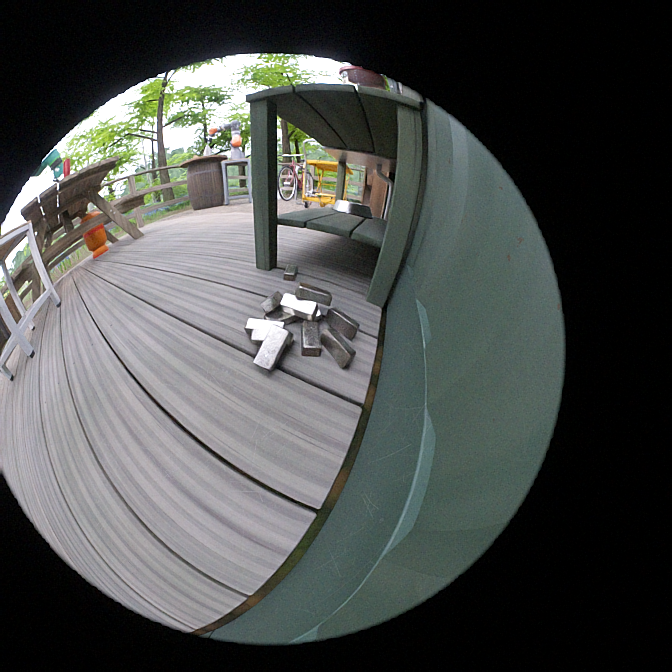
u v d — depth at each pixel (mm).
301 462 173
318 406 218
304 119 196
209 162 1601
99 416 191
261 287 400
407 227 213
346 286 412
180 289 413
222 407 218
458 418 59
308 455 178
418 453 72
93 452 154
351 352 237
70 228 582
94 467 136
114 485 131
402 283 263
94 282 583
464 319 68
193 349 282
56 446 128
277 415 212
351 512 98
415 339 149
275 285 406
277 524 127
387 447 115
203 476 161
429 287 150
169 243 778
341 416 207
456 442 52
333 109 117
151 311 359
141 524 105
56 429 150
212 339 295
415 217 213
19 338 180
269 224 361
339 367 256
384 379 209
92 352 279
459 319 75
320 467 168
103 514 92
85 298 476
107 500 110
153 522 111
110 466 145
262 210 338
